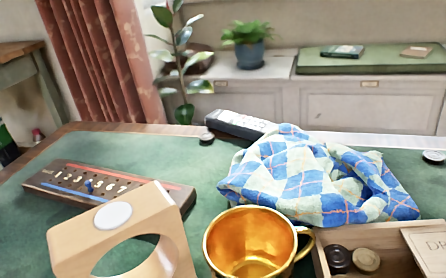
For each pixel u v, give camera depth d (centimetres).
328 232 33.3
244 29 163.5
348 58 153.1
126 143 63.0
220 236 33.1
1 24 147.0
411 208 37.5
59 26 119.7
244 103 176.3
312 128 173.0
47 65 151.8
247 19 197.1
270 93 169.5
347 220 32.2
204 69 173.4
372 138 54.2
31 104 169.5
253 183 39.0
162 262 32.5
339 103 160.3
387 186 42.2
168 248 32.2
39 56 142.6
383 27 177.2
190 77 174.2
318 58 158.8
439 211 38.7
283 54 188.8
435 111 149.2
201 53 147.4
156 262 33.0
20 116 177.4
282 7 187.4
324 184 35.7
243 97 174.5
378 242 34.1
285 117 173.0
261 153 47.2
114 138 65.4
